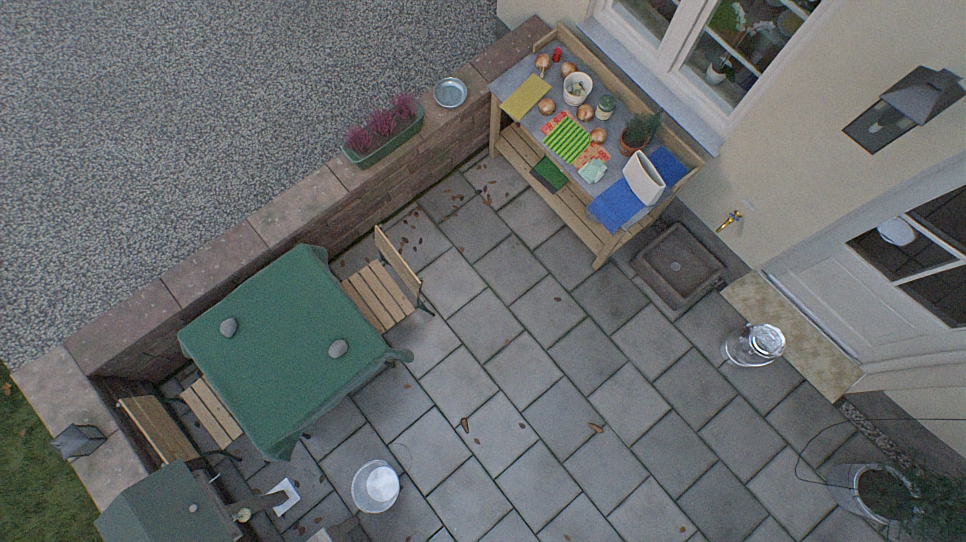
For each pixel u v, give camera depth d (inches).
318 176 133.27
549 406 145.90
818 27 92.38
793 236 122.34
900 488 118.78
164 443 112.86
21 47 175.70
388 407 145.95
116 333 122.93
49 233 159.87
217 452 126.06
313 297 124.15
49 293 155.13
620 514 138.80
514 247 158.21
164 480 89.71
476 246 158.33
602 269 156.31
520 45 143.25
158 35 177.90
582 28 132.79
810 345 150.31
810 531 138.27
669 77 125.66
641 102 127.29
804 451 142.95
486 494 140.05
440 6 181.22
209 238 159.46
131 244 158.98
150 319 123.75
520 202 162.07
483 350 150.00
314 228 137.69
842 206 106.99
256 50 176.66
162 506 87.77
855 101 92.08
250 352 120.82
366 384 147.86
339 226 146.11
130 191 163.44
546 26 144.77
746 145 116.10
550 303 153.58
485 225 160.11
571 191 162.97
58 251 158.42
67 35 177.27
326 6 181.20
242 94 172.35
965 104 82.32
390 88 173.01
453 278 155.67
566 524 138.16
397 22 179.58
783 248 127.38
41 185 163.83
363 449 143.09
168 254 158.15
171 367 145.67
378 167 133.93
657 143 129.26
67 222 160.78
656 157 128.23
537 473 141.39
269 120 169.91
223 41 177.50
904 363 135.24
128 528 86.94
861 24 84.68
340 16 180.18
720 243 145.35
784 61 100.50
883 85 87.54
